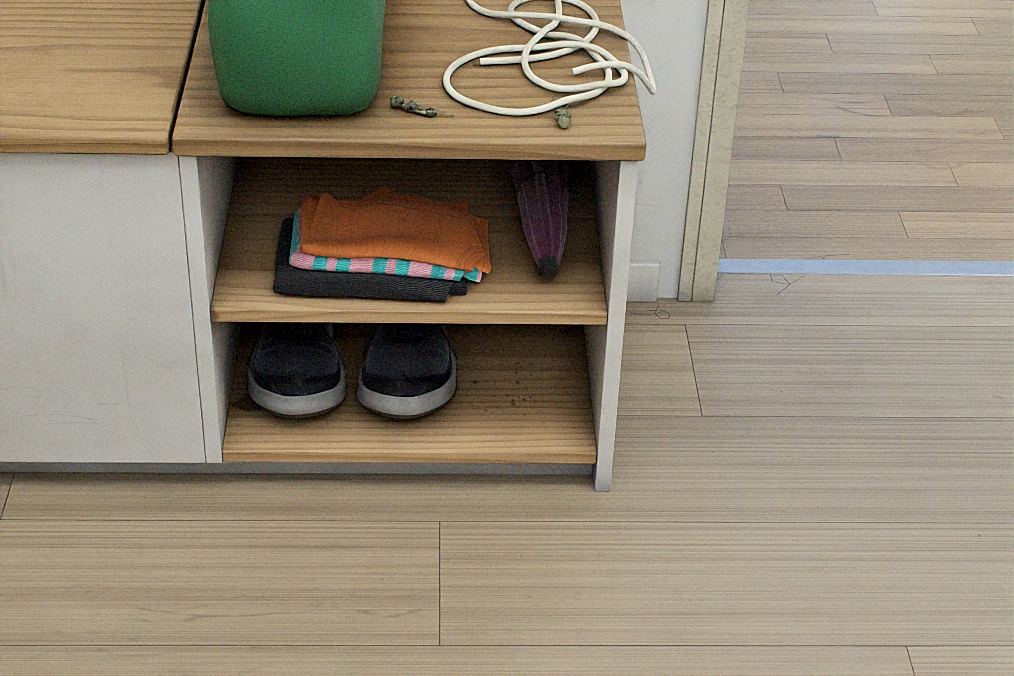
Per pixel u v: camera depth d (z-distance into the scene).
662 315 2.315
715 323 2.304
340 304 1.882
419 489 2.025
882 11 3.066
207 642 1.823
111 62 1.853
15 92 1.796
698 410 2.157
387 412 2.008
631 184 1.789
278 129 1.751
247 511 1.986
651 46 2.131
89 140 1.731
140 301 1.857
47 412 1.940
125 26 1.921
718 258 2.303
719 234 2.280
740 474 2.062
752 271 2.400
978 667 1.827
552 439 2.015
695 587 1.909
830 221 2.513
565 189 2.012
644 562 1.938
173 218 1.798
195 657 1.806
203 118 1.764
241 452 1.983
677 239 2.295
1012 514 2.020
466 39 1.919
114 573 1.901
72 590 1.878
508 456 1.997
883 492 2.044
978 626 1.874
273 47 1.695
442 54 1.890
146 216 1.796
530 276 1.935
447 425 2.030
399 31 1.930
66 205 1.786
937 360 2.253
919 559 1.955
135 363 1.904
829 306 2.343
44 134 1.730
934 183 2.605
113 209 1.790
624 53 1.904
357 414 2.041
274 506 1.994
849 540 1.977
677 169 2.233
